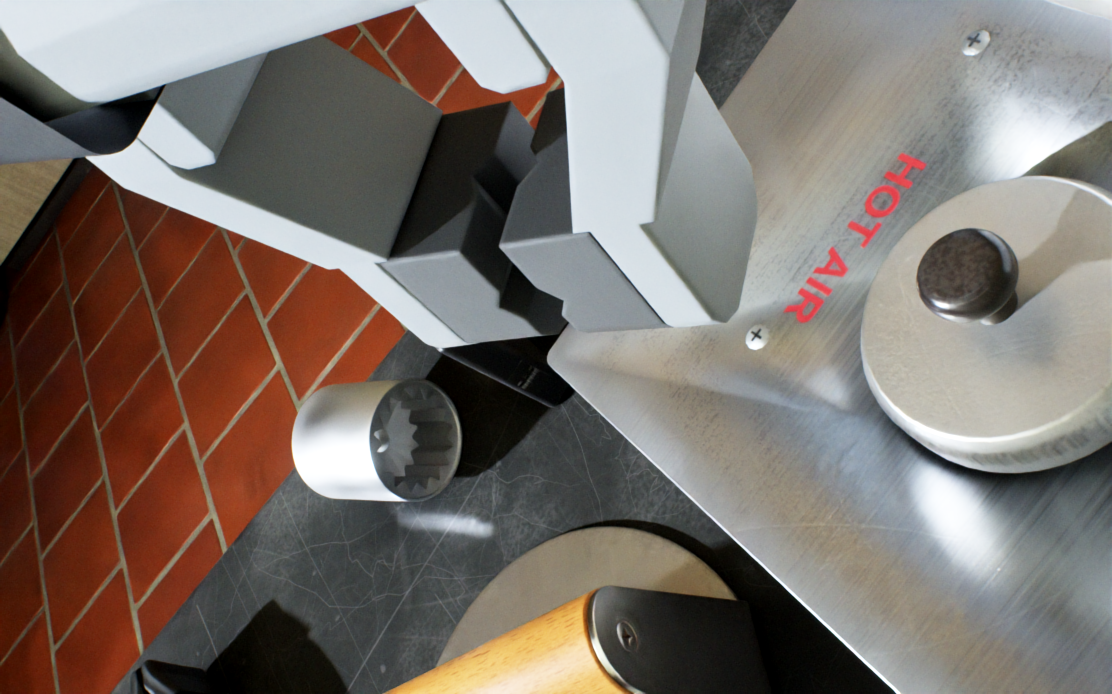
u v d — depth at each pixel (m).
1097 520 0.169
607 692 0.244
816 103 0.236
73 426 2.594
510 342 0.369
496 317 0.106
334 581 0.435
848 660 0.284
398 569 0.412
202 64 0.069
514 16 0.068
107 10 0.065
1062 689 0.164
